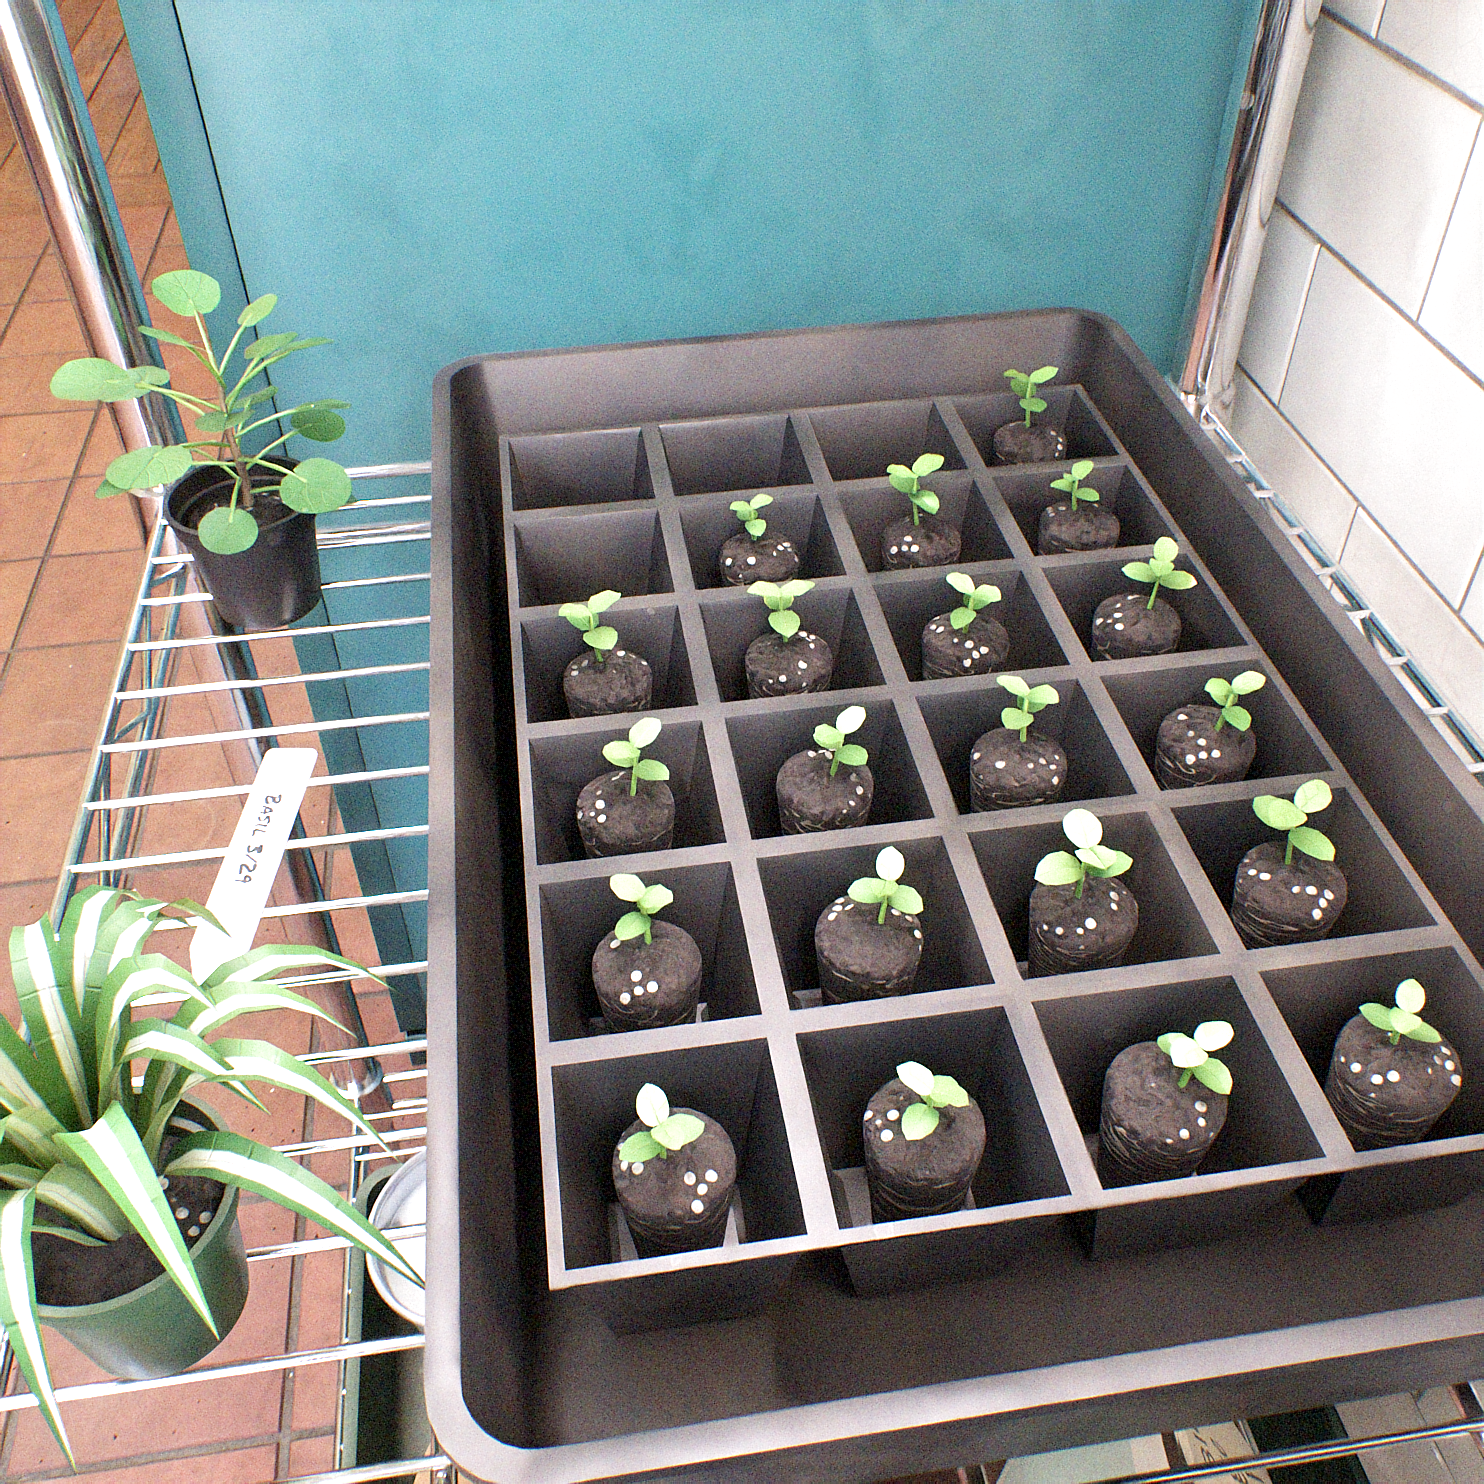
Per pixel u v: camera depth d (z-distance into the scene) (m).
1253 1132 0.307
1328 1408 0.688
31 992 0.266
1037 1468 0.487
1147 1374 0.241
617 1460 0.232
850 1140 0.327
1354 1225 0.324
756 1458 0.234
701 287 0.614
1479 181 0.484
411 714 0.462
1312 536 0.531
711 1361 0.303
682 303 0.617
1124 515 0.476
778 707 0.387
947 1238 0.285
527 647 0.414
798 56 0.558
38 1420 0.839
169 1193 0.293
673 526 0.453
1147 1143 0.295
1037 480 0.475
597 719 0.384
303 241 0.575
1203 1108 0.296
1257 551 0.429
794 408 0.540
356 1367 0.657
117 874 0.450
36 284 1.992
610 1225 0.322
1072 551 0.454
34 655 1.375
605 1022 0.364
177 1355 0.297
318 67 0.534
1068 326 0.537
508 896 0.393
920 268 0.623
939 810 0.357
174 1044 0.246
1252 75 0.519
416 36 0.532
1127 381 0.511
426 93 0.546
